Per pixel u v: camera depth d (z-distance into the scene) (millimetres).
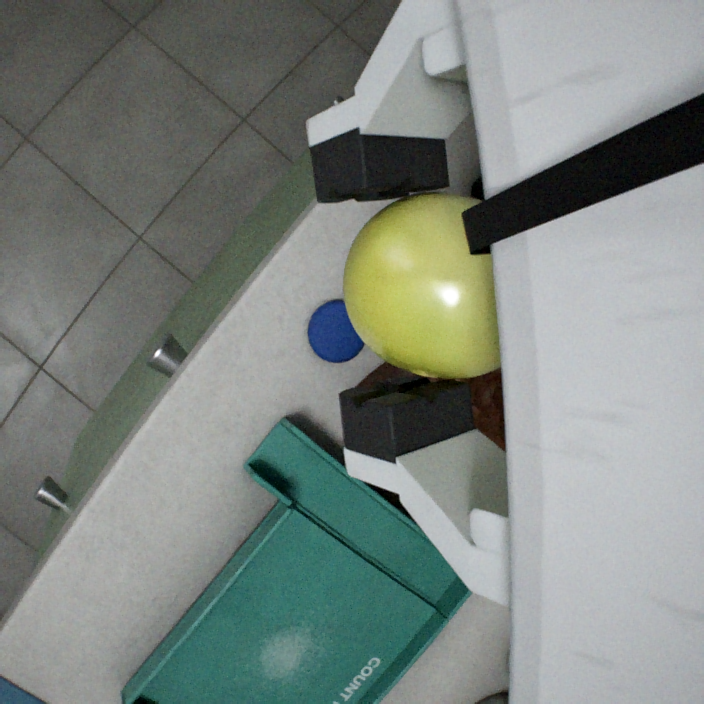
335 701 384
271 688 367
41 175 1091
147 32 1140
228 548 362
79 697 330
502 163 57
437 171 98
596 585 54
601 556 54
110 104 1129
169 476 347
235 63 1214
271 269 362
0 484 1095
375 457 99
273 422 368
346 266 102
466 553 82
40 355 1116
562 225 52
